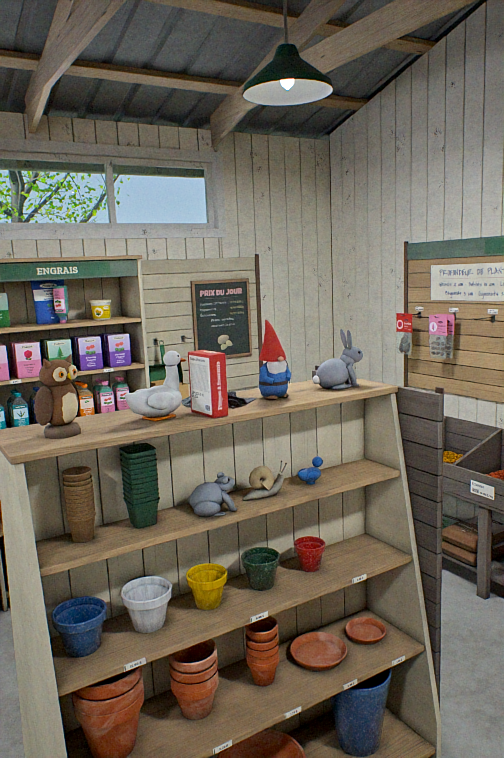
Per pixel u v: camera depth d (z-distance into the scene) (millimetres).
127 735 1714
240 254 4371
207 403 1829
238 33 3301
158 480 1896
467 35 3503
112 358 3633
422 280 4004
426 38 3688
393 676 2362
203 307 4238
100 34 3098
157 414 1815
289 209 4535
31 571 1534
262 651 1973
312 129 4580
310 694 1962
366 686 2307
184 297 4167
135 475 1732
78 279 3787
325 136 4739
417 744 2229
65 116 3772
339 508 2303
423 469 2116
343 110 4380
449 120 3684
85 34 2507
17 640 1945
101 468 1795
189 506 1928
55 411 1649
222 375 1814
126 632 1792
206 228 4260
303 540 2158
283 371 2032
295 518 2199
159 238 4040
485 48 3422
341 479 2112
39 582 1542
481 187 3555
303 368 4795
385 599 2343
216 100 3924
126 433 1686
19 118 3508
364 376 4648
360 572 2082
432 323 3796
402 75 3950
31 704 1852
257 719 1863
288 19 3203
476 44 3461
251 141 4302
